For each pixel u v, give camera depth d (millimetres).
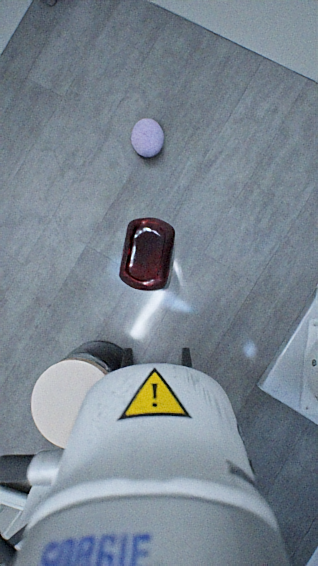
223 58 340
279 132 329
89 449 74
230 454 74
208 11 322
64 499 54
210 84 340
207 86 340
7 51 367
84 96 354
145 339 333
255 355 321
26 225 353
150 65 348
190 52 344
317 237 320
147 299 335
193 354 327
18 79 363
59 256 348
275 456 314
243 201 330
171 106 343
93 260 343
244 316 324
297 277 320
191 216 335
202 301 329
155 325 333
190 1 323
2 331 350
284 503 311
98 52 355
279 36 304
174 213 337
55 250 348
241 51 338
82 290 343
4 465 85
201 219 333
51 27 362
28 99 361
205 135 337
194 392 91
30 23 365
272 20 293
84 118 353
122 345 335
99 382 104
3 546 88
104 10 357
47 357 343
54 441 241
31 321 347
